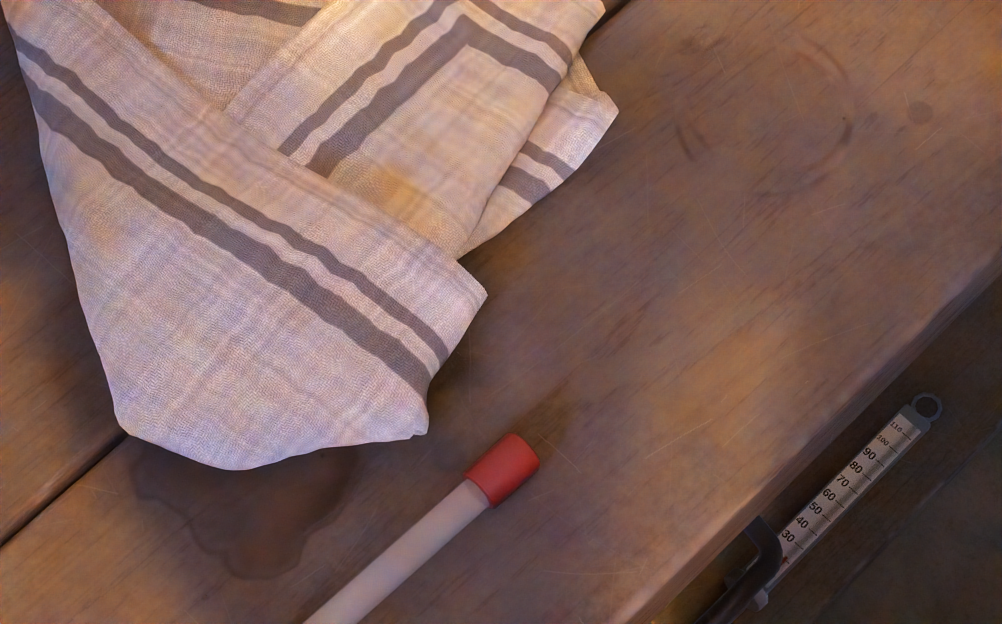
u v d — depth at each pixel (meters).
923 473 1.402
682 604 1.364
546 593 0.723
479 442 0.743
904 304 0.767
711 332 0.761
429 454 0.741
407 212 0.759
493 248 0.772
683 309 0.764
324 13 0.789
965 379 1.428
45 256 0.767
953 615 1.628
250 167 0.765
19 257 0.767
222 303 0.736
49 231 0.771
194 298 0.737
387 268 0.740
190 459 0.739
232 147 0.770
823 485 1.397
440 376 0.752
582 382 0.753
